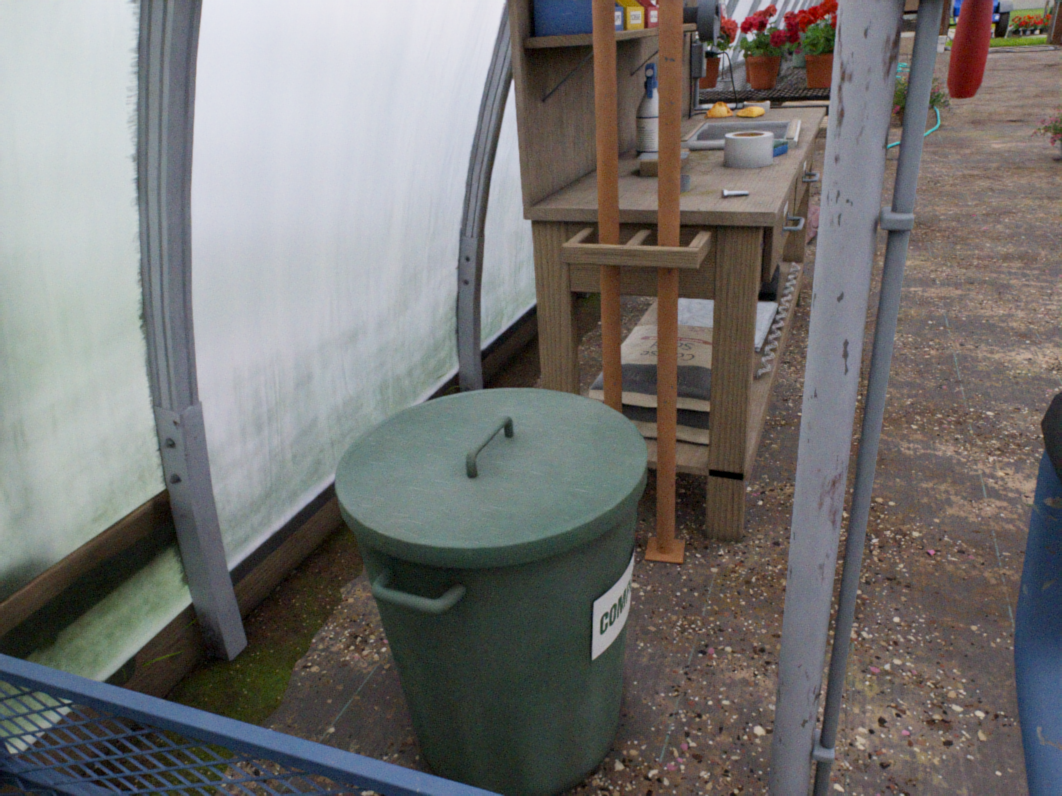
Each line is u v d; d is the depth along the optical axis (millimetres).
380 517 1072
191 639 1601
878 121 764
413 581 1066
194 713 794
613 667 1259
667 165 1469
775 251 1708
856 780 1296
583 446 1217
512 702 1157
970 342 2910
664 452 1743
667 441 1729
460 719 1197
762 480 2143
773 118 2845
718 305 1658
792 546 1015
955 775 1291
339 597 1805
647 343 2154
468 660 1118
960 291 3424
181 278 1249
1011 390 2536
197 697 1545
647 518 2014
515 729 1189
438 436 1278
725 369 1714
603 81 1447
